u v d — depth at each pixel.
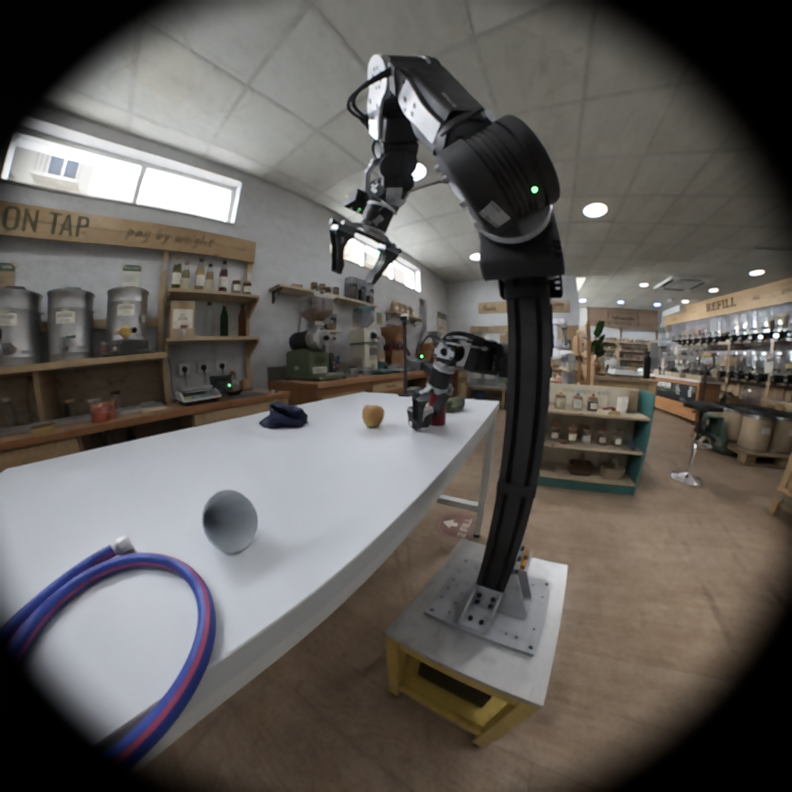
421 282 4.209
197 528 0.226
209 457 0.456
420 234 2.970
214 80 0.496
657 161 0.717
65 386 0.658
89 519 0.166
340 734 0.274
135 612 0.092
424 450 0.526
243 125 0.875
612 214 1.582
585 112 0.642
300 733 0.262
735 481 0.799
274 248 1.833
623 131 0.645
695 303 2.879
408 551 1.128
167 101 0.495
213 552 0.194
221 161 1.144
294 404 1.773
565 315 3.936
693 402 1.060
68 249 0.546
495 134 0.118
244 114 0.788
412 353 4.066
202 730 0.200
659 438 2.068
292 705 0.338
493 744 0.222
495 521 0.346
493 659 0.249
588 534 0.986
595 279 3.579
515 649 0.255
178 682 0.055
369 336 2.373
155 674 0.058
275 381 1.897
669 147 0.568
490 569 0.355
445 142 0.155
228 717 0.255
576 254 2.801
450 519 1.386
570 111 0.678
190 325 1.199
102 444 0.832
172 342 1.149
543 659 0.221
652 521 0.871
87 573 0.092
